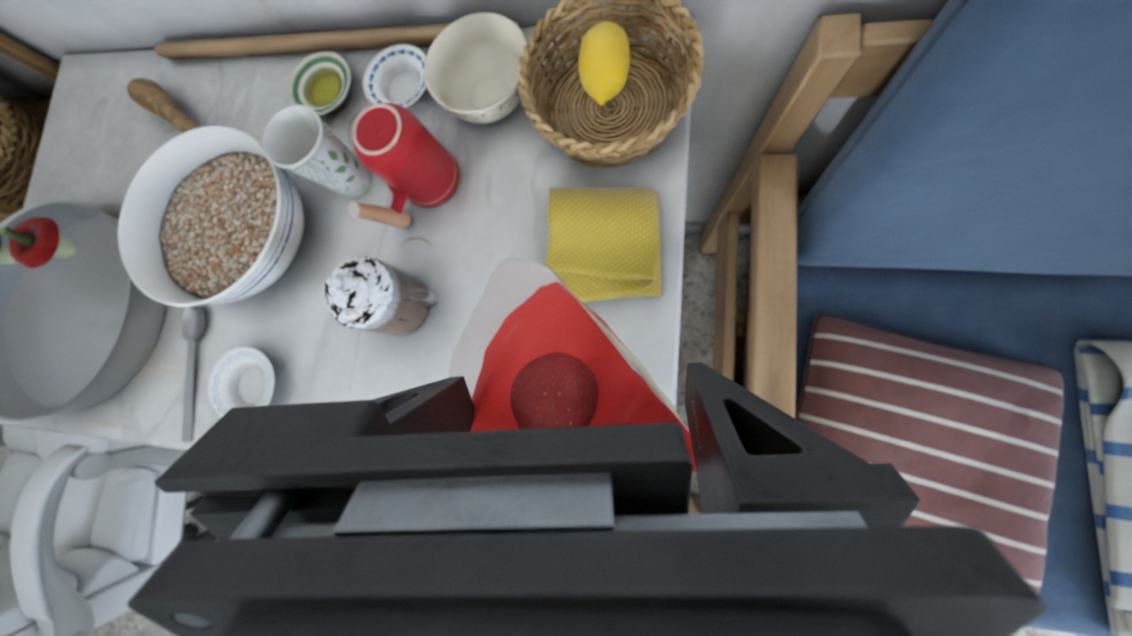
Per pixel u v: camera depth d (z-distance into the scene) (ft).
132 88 1.955
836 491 0.243
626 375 0.384
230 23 1.977
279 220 1.542
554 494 0.182
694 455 0.367
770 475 0.257
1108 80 1.217
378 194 1.818
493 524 0.173
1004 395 2.068
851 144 1.818
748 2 1.635
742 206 2.958
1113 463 2.185
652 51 1.633
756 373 2.093
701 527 0.179
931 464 2.072
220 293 1.522
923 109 1.435
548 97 1.698
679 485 0.192
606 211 1.476
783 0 1.615
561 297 0.393
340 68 1.866
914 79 1.432
